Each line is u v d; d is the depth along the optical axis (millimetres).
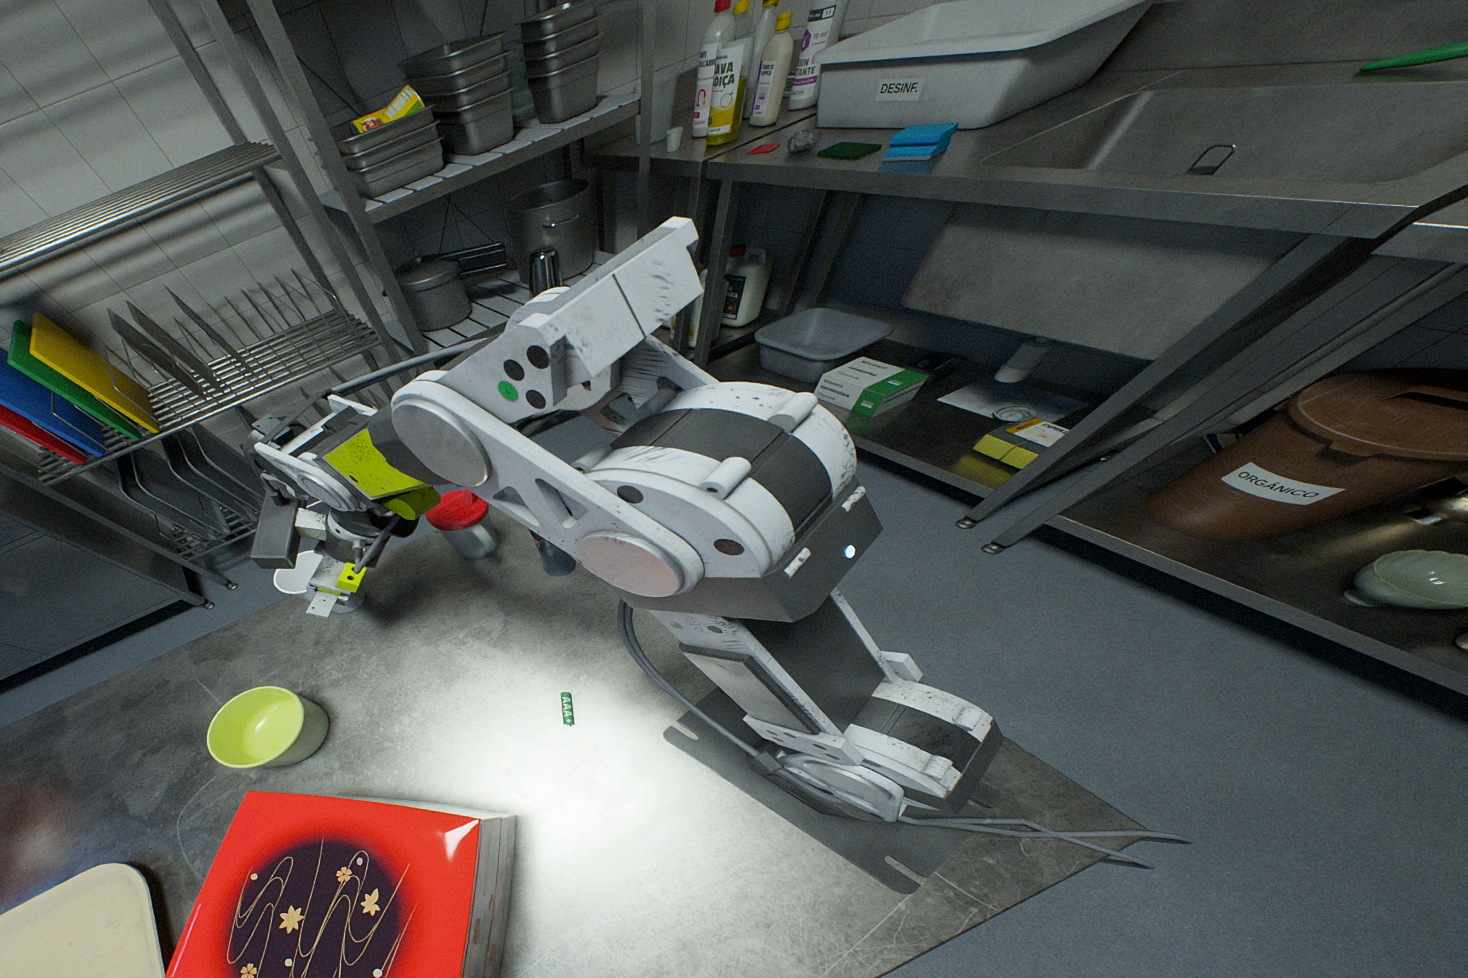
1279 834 878
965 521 1357
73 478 1650
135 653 1851
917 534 1394
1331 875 835
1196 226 752
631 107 1165
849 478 145
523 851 395
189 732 543
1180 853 893
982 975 860
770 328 1647
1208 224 742
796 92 1257
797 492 130
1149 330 863
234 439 1834
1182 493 999
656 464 129
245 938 294
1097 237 838
